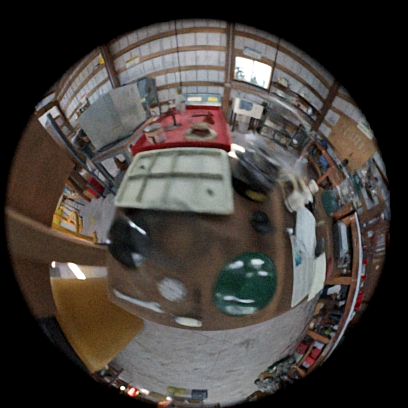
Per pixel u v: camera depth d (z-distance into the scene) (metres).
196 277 0.240
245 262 0.233
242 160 0.240
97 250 0.273
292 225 0.273
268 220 0.264
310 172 1.484
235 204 0.304
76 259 0.152
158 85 0.904
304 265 0.213
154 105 1.448
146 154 0.373
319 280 0.158
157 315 0.193
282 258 0.239
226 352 0.446
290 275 0.213
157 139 0.396
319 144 0.688
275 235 0.267
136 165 0.373
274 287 0.159
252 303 0.149
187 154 0.378
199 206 0.272
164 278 0.239
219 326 0.177
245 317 0.182
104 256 0.310
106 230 1.102
